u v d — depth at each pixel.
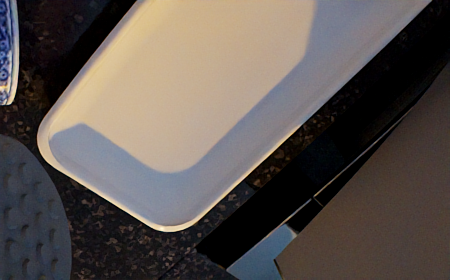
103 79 0.160
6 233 0.071
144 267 0.236
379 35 0.145
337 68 0.157
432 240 0.144
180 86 0.165
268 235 0.221
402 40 0.156
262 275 0.239
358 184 0.178
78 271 0.235
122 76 0.161
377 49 0.147
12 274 0.071
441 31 0.176
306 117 0.167
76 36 0.156
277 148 0.192
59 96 0.172
